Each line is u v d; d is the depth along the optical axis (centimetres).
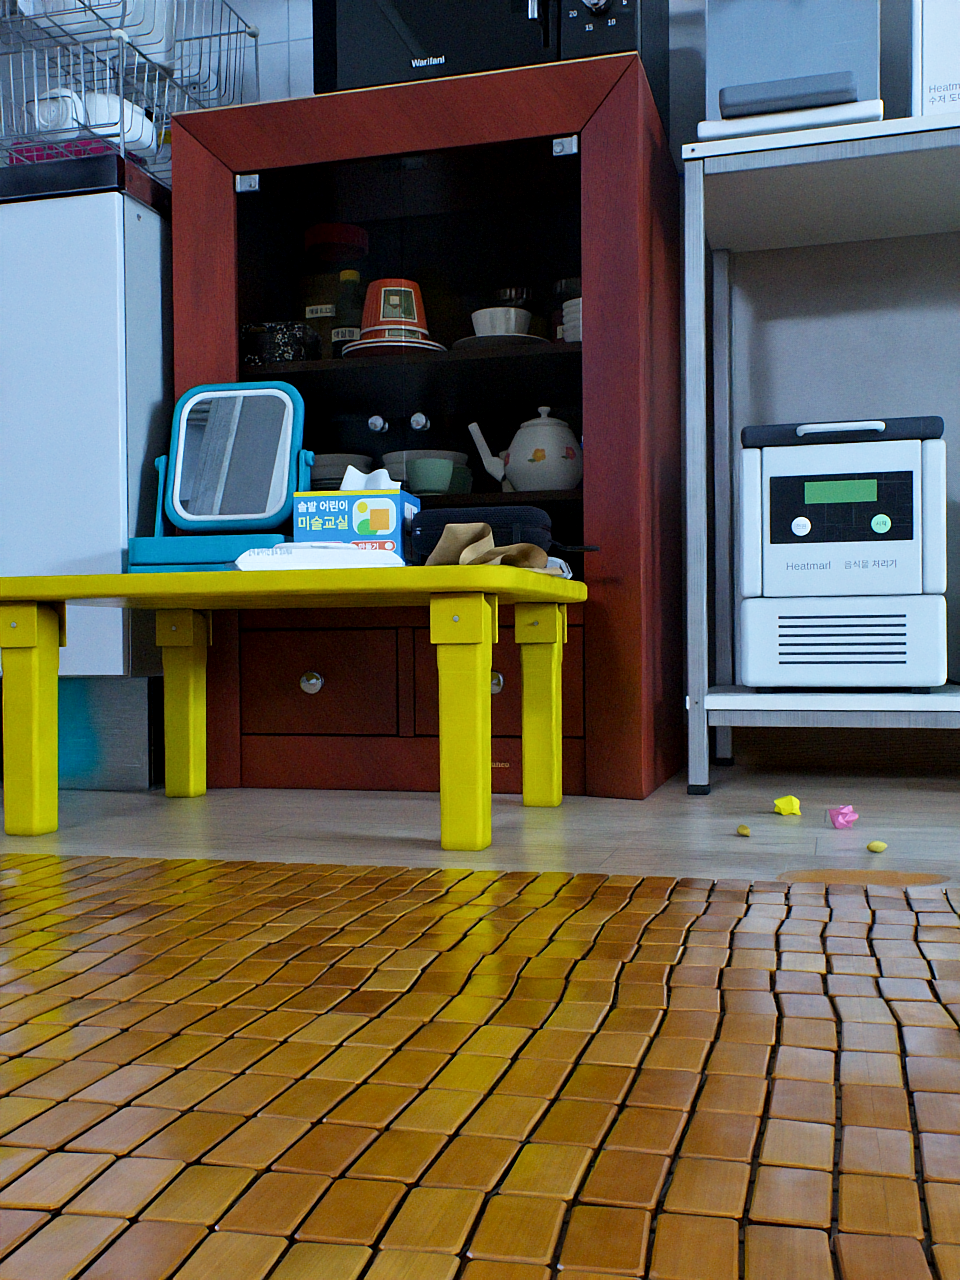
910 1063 59.3
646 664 165.7
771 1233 42.5
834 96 161.0
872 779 185.0
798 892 99.5
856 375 204.7
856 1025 65.0
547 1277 39.6
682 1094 55.3
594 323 165.8
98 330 171.6
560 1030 64.4
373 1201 45.0
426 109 170.7
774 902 95.5
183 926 89.2
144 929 88.4
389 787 174.7
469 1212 44.0
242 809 157.0
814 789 173.0
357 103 172.7
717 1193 45.4
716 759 206.8
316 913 93.0
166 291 182.8
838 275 205.4
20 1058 61.2
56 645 139.7
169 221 183.5
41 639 137.0
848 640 168.0
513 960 78.6
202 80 230.5
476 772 123.1
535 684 156.3
